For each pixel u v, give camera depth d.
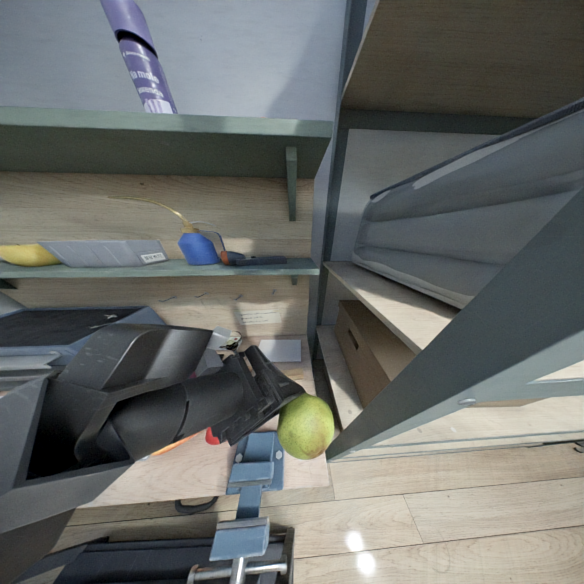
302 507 0.672
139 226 0.406
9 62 0.261
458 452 0.804
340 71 0.270
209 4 0.239
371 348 0.331
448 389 0.098
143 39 0.189
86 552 0.519
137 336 0.090
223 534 0.219
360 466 0.791
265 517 0.236
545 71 0.231
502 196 0.137
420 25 0.181
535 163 0.111
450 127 0.326
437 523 0.636
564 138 0.097
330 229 0.452
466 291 0.157
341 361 0.529
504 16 0.173
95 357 0.086
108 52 0.260
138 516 0.650
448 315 0.174
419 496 0.701
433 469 0.782
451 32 0.187
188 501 0.686
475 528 0.625
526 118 0.324
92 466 0.063
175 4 0.237
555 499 0.694
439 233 0.182
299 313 0.660
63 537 0.604
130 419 0.091
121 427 0.087
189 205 0.382
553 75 0.237
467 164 0.150
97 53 0.260
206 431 0.359
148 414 0.098
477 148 0.144
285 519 0.644
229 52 0.267
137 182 0.347
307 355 0.635
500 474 0.766
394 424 0.154
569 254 0.053
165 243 0.438
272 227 0.426
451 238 0.169
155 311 0.607
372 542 0.596
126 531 0.617
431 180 0.185
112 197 0.285
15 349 0.355
